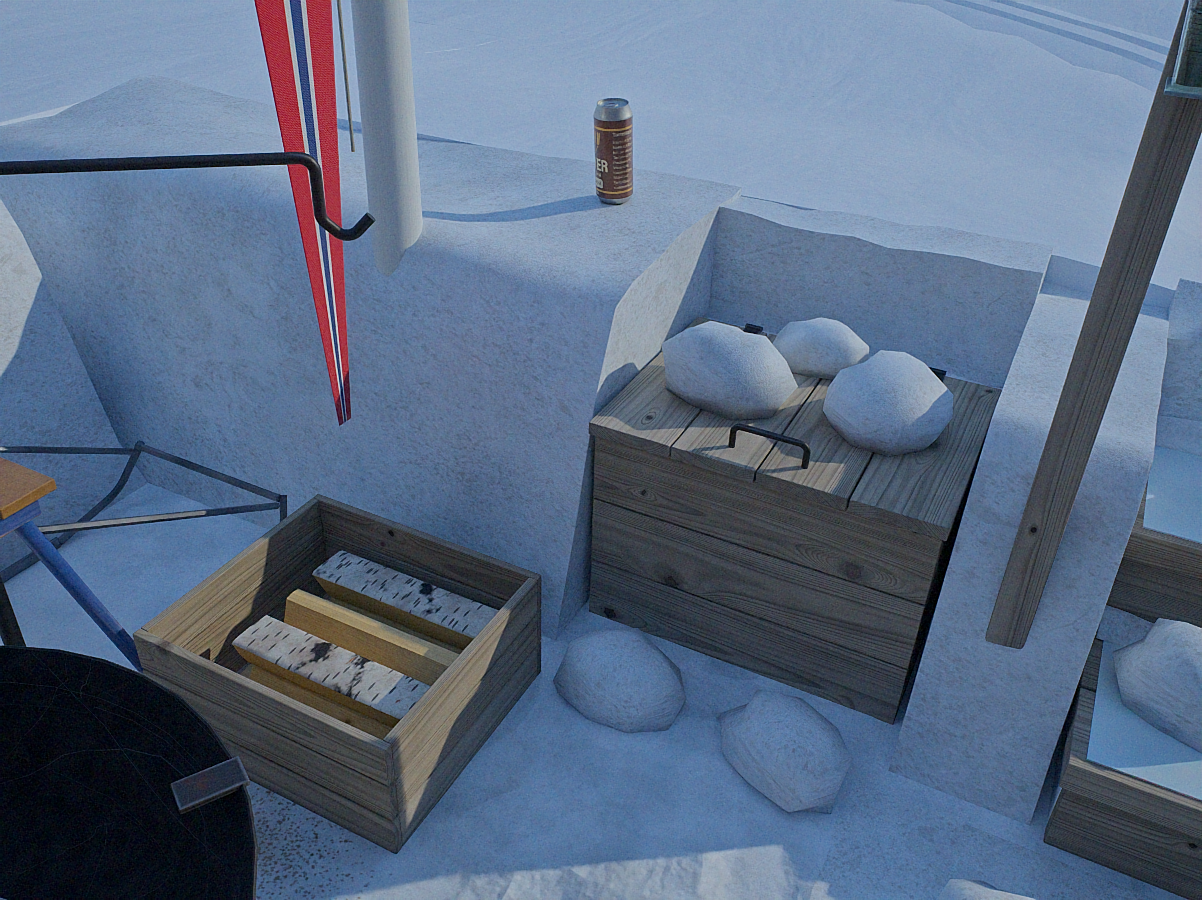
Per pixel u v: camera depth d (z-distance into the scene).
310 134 1.400
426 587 1.579
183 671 1.375
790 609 1.547
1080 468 1.222
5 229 1.811
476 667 1.408
